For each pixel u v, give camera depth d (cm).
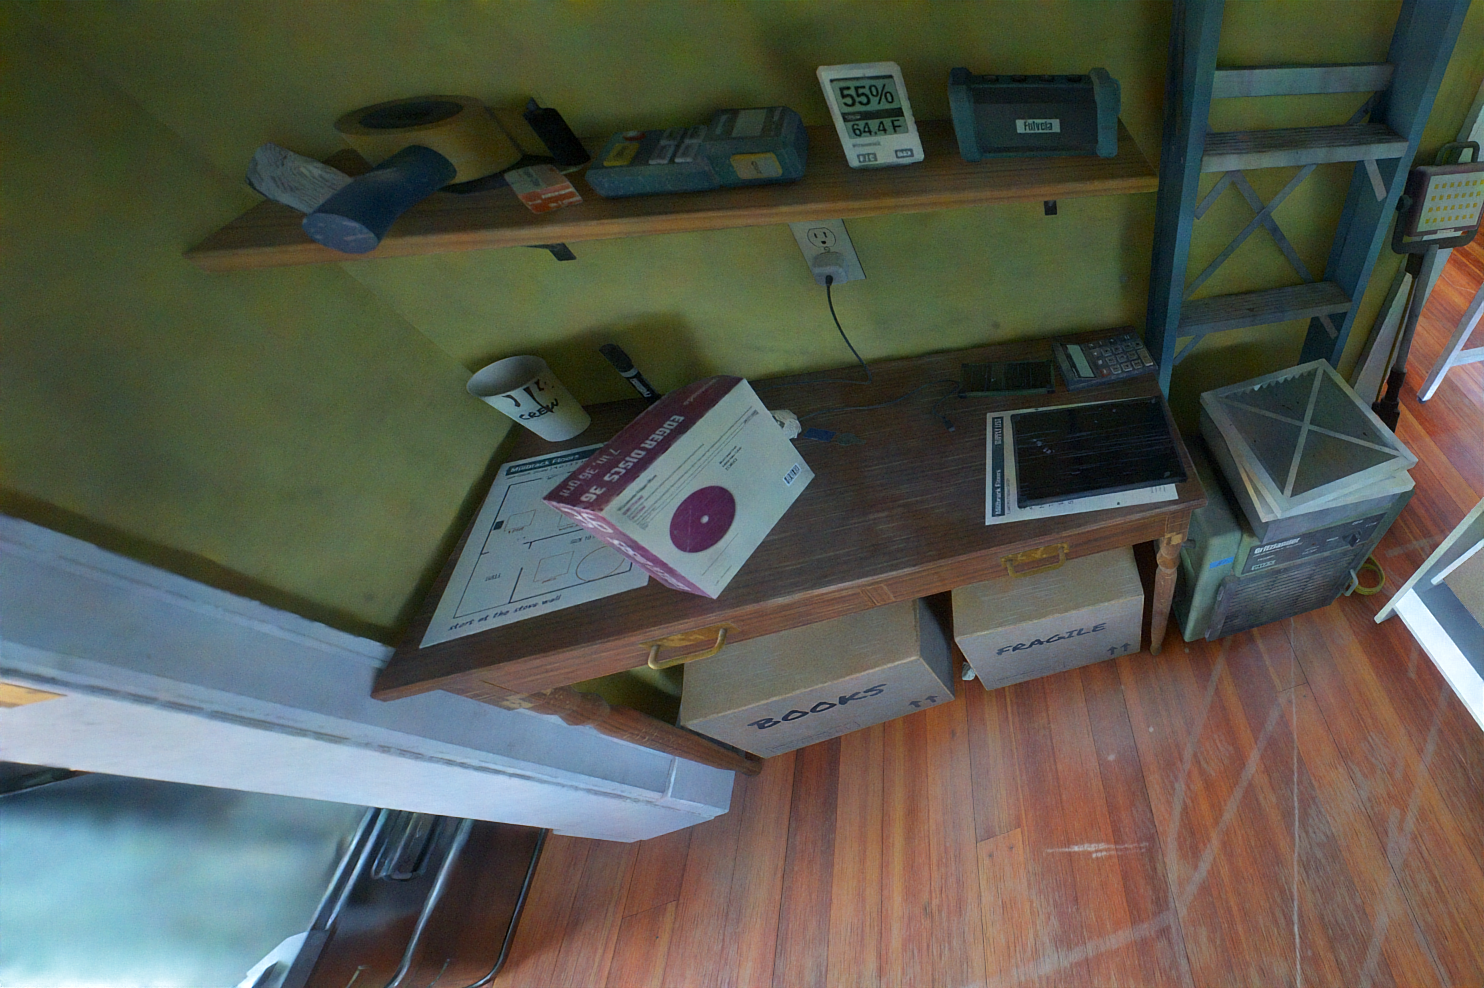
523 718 75.7
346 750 59.1
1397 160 87.1
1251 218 100.7
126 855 77.4
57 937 71.9
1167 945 103.1
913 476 80.9
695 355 88.1
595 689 90.0
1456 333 181.2
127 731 47.9
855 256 83.7
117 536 46.7
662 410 61.1
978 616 106.5
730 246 77.8
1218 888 109.0
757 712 101.4
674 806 100.7
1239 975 101.0
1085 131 65.9
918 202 60.3
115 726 47.1
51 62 48.2
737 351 89.8
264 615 52.7
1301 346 131.9
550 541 70.7
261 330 58.3
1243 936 104.6
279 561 56.2
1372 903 108.9
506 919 98.4
